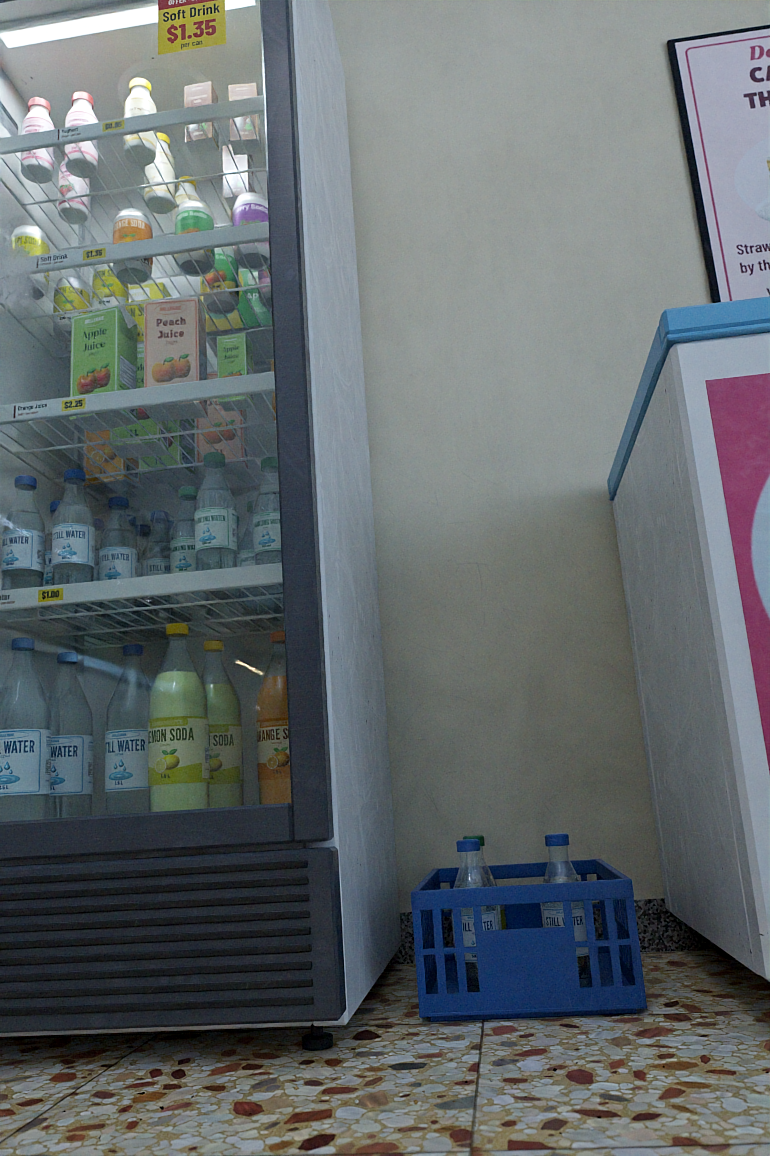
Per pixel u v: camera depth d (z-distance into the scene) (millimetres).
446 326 1934
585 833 1661
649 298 1887
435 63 2092
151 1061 1101
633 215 1935
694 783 1254
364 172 2049
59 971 1085
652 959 1532
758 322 1134
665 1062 960
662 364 1210
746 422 1107
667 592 1317
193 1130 850
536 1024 1156
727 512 1085
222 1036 1202
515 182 1992
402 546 1834
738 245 1871
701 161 1927
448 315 1939
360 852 1279
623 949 1331
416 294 1961
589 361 1872
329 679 1172
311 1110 885
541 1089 901
